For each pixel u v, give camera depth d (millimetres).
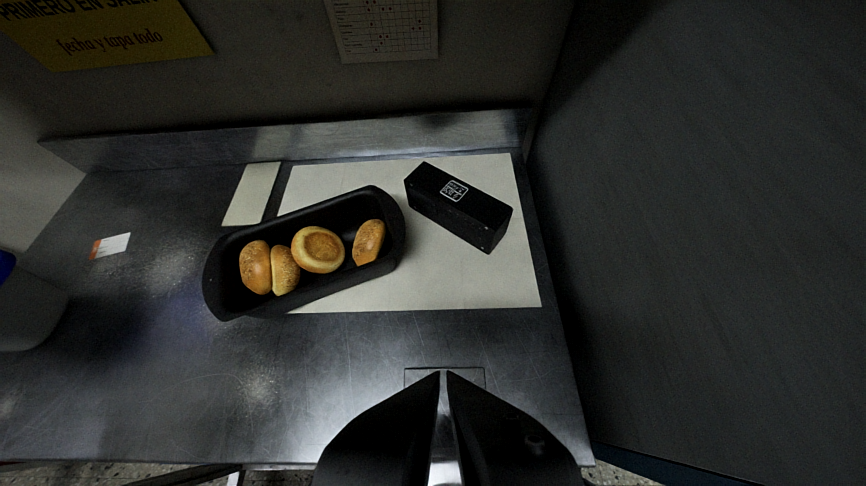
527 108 451
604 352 306
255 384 353
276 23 363
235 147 517
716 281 176
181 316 405
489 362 345
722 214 171
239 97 451
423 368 343
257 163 546
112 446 331
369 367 353
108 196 538
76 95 447
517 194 466
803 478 136
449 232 440
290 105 463
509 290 387
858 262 115
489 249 399
